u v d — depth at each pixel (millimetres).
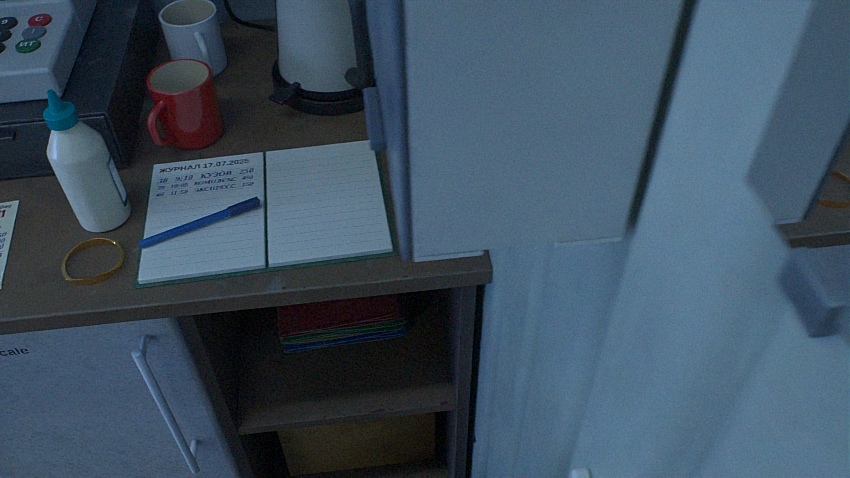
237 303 818
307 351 1158
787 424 257
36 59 897
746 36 259
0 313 797
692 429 363
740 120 269
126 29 1029
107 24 1040
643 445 405
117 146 933
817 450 240
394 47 302
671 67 346
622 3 300
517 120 336
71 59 954
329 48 976
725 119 280
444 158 347
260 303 823
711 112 290
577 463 550
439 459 1384
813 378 239
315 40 969
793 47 232
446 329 1132
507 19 299
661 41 315
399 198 366
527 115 335
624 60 320
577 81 325
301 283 821
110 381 982
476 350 1042
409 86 316
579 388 550
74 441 1074
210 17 1047
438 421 1440
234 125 1022
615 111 340
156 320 905
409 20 293
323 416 1078
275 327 1192
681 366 344
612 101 335
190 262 833
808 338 240
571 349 535
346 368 1135
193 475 1187
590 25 305
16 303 806
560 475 647
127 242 869
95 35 1019
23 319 793
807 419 244
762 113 254
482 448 1092
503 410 862
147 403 1028
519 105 330
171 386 1007
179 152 983
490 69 315
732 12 266
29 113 895
